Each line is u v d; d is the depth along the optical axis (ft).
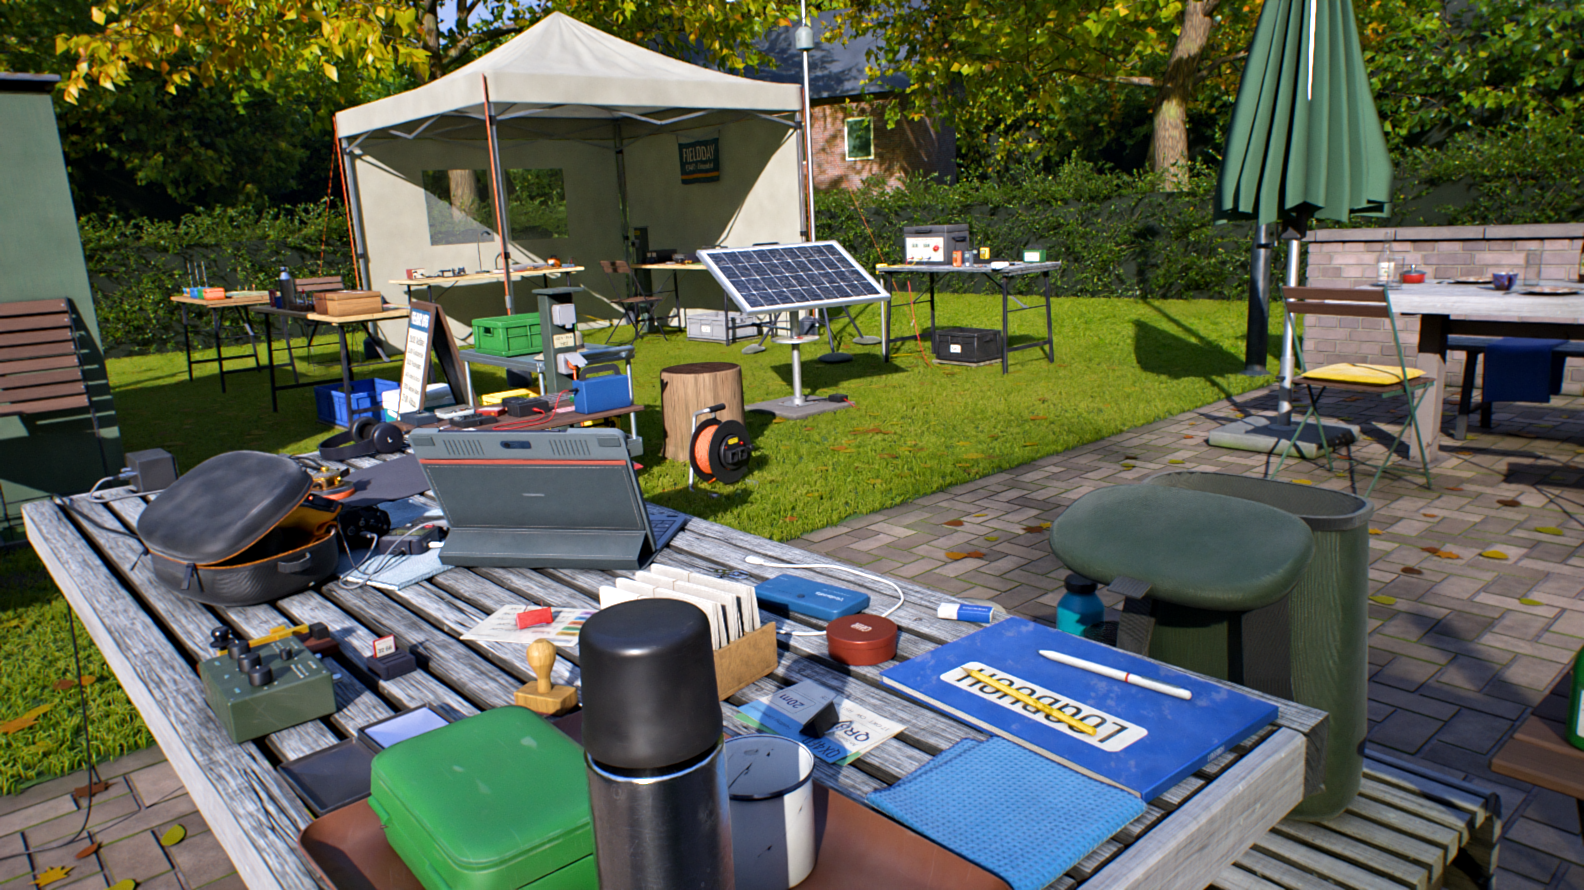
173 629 4.316
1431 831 4.199
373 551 5.116
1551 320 18.833
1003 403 20.449
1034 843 2.497
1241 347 26.080
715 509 14.315
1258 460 15.660
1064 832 2.528
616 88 26.710
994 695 3.246
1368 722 7.983
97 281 36.215
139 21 56.672
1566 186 28.633
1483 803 4.383
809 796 2.433
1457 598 10.223
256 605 4.513
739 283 19.823
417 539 5.012
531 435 4.458
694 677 1.732
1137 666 3.393
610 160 38.223
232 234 38.636
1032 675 3.368
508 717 2.803
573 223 37.561
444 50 90.788
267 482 4.560
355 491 6.316
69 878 6.904
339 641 4.064
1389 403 19.081
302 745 3.256
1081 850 2.475
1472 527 12.241
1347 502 4.250
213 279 38.528
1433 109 123.062
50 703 9.532
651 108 35.596
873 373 25.203
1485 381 15.823
